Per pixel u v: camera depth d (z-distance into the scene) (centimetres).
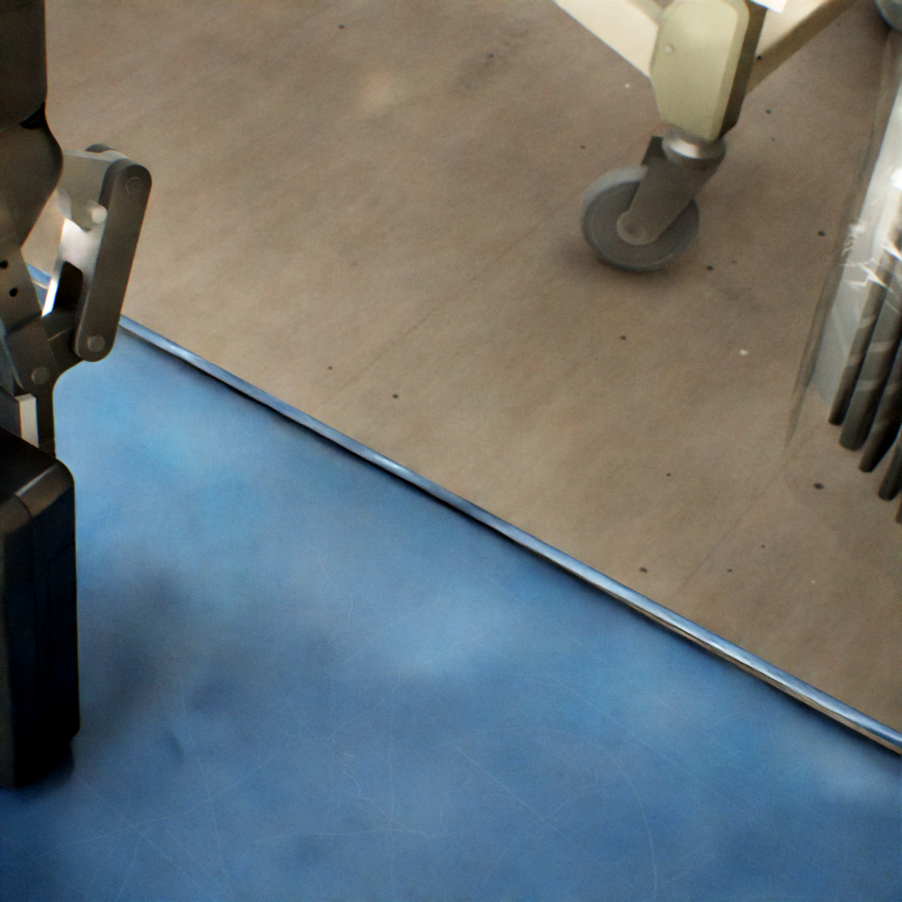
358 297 204.8
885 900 64.4
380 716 67.7
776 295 213.5
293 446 77.2
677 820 66.1
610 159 229.3
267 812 64.0
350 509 75.0
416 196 219.3
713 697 70.5
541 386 197.6
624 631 72.4
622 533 183.3
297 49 239.7
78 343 57.7
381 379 195.6
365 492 75.8
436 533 74.7
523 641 71.2
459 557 73.9
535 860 64.1
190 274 204.5
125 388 78.6
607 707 69.5
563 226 218.3
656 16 197.3
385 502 75.5
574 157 228.8
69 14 240.5
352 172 221.4
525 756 67.3
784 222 224.1
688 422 196.1
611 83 242.1
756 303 212.0
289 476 75.9
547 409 195.1
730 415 197.6
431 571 73.1
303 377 194.5
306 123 227.7
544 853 64.3
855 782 68.3
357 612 71.1
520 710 68.8
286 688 68.0
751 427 196.6
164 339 81.9
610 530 183.4
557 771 67.0
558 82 240.8
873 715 169.9
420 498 76.3
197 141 222.6
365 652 69.7
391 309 203.9
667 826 65.8
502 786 66.2
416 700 68.4
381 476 76.9
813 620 177.7
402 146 226.4
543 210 220.1
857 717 70.8
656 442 193.3
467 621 71.5
